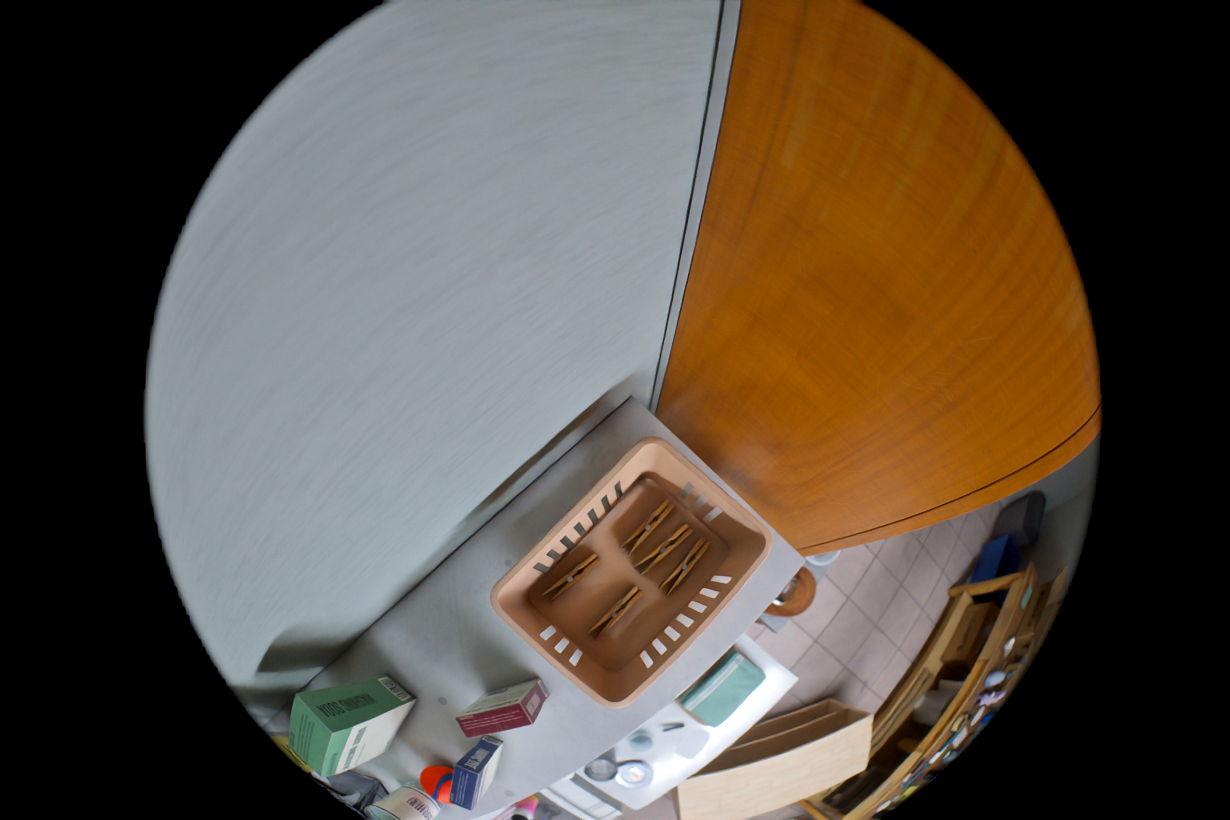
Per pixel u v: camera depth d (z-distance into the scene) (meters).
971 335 0.150
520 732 0.330
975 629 1.317
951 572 1.860
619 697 0.290
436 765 0.277
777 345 0.300
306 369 0.129
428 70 0.077
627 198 0.214
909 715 1.295
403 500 0.263
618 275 0.275
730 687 0.891
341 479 0.191
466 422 0.263
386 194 0.108
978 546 1.915
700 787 1.042
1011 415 0.146
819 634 1.777
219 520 0.111
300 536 0.183
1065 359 0.088
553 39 0.095
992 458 0.174
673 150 0.204
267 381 0.112
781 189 0.196
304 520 0.179
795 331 0.273
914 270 0.161
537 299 0.228
